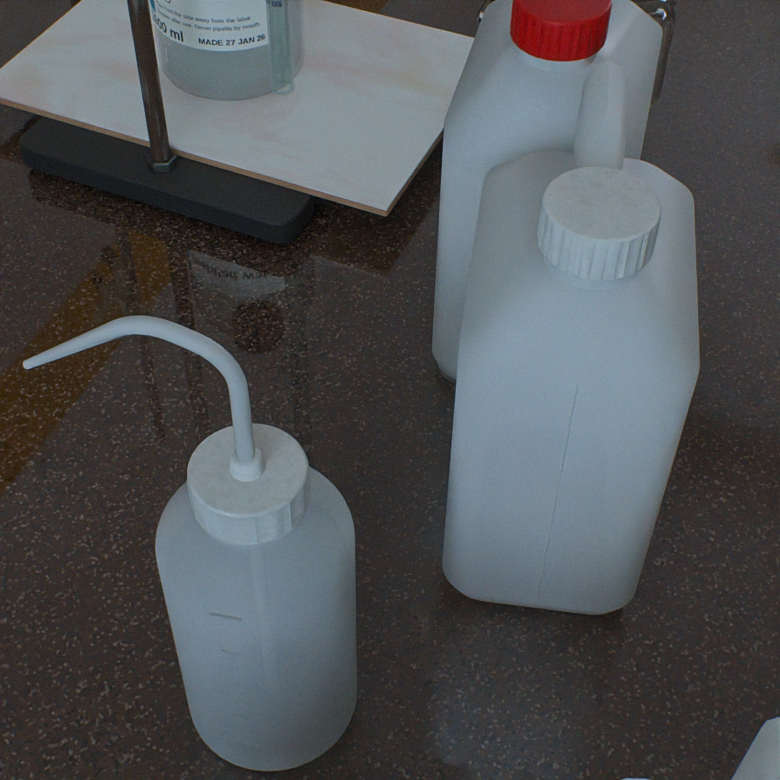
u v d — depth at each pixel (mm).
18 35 917
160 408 668
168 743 536
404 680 558
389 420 664
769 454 651
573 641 573
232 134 788
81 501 625
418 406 671
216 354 388
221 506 420
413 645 571
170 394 675
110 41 860
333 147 780
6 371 685
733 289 738
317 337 706
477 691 555
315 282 738
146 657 565
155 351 697
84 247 757
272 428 444
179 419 663
